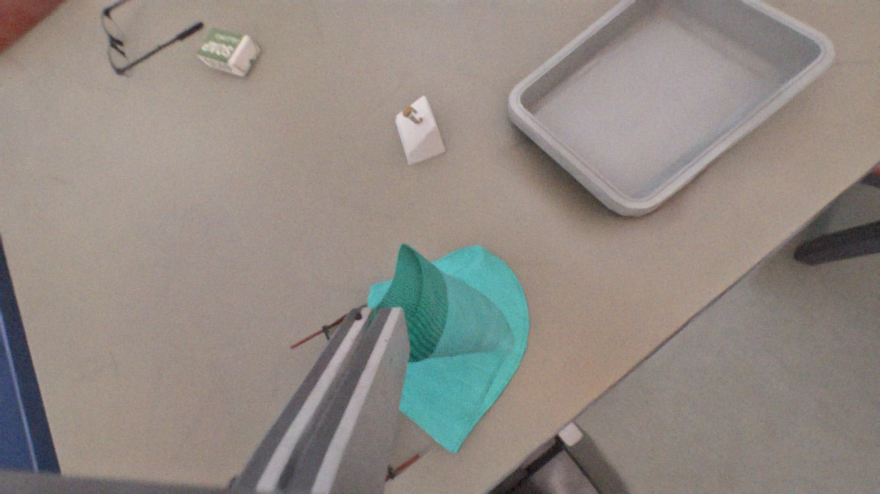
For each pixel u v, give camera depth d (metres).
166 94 0.399
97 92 0.426
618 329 0.237
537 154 0.284
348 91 0.344
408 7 0.357
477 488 0.229
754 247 0.234
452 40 0.334
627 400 0.940
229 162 0.351
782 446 0.848
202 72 0.396
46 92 0.448
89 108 0.421
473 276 0.249
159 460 0.281
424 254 0.281
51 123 0.429
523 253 0.265
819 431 0.841
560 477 0.785
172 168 0.365
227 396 0.283
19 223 0.392
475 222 0.279
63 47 0.468
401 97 0.328
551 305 0.250
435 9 0.349
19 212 0.397
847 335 0.880
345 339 0.089
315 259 0.301
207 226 0.335
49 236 0.376
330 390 0.074
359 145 0.323
